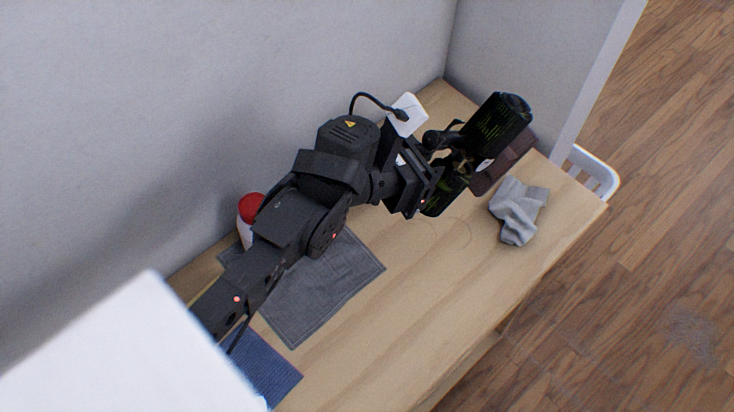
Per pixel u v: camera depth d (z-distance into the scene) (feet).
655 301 6.733
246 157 3.389
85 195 2.678
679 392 6.213
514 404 6.126
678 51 8.768
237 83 2.919
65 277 2.946
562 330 6.541
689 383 6.263
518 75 3.939
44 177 2.445
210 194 3.373
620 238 7.143
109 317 0.429
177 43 2.485
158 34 2.385
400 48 3.828
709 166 7.707
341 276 3.636
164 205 3.137
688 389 6.230
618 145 7.861
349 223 3.832
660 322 6.605
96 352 0.416
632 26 3.482
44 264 2.779
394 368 3.355
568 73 3.601
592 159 6.664
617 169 7.662
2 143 2.201
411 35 3.820
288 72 3.153
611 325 6.579
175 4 2.349
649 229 7.213
